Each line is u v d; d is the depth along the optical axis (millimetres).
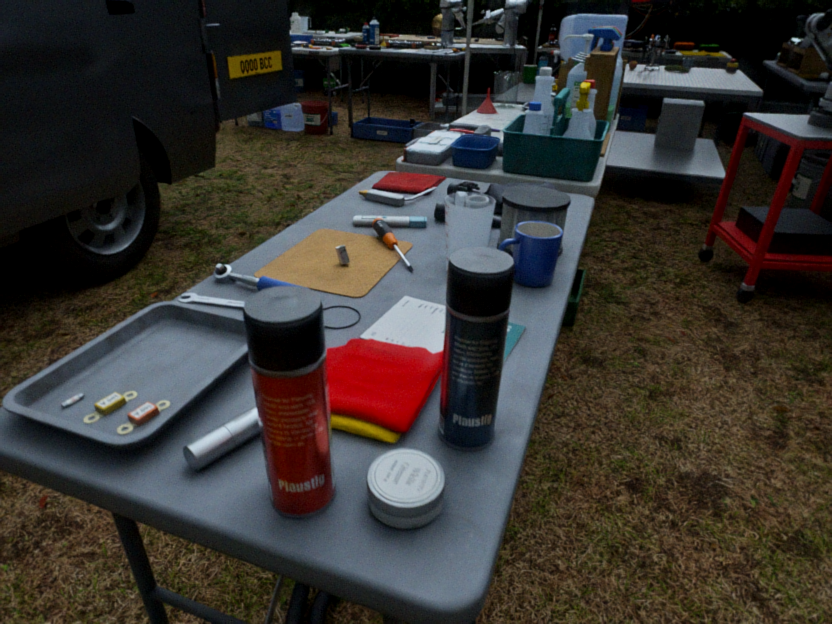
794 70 4126
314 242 1133
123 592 1248
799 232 2435
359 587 488
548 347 816
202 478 584
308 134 5362
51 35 1980
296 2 7524
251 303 457
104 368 742
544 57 3438
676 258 2964
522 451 630
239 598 1258
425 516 529
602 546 1380
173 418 646
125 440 588
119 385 711
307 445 499
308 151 4749
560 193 1099
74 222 2370
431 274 1021
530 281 975
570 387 1963
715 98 3341
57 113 2069
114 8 2579
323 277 995
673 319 2397
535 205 1032
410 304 912
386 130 5095
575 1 6450
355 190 1446
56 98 2054
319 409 491
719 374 2055
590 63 1692
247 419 624
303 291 477
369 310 900
